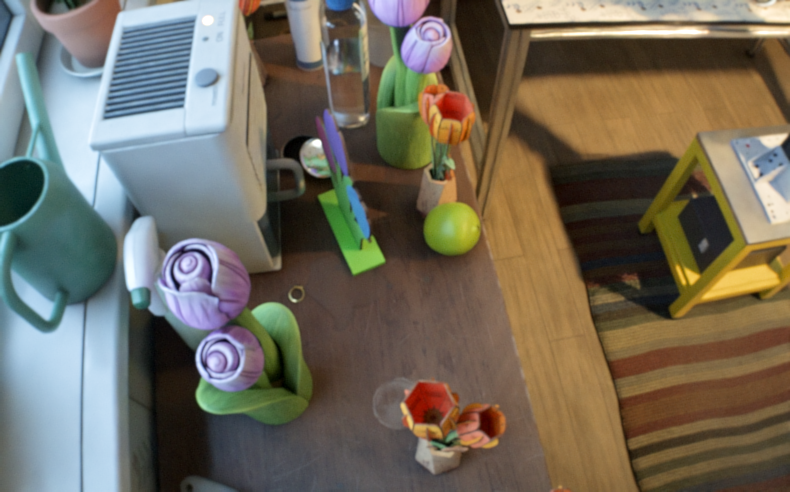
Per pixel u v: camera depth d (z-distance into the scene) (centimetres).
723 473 142.2
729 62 215.1
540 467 63.7
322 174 80.3
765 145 132.9
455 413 45.5
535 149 191.7
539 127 196.1
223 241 66.2
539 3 111.6
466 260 75.9
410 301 73.1
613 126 197.1
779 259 157.1
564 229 177.6
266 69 91.6
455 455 58.7
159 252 53.4
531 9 110.6
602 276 169.3
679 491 140.2
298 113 87.1
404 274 74.9
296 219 78.5
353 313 72.3
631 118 199.1
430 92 65.9
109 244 55.4
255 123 61.7
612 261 171.7
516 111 199.3
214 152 52.1
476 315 72.3
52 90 69.0
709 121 199.7
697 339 160.4
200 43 54.1
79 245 50.1
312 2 79.9
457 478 63.2
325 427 65.8
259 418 61.7
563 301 166.5
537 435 65.5
